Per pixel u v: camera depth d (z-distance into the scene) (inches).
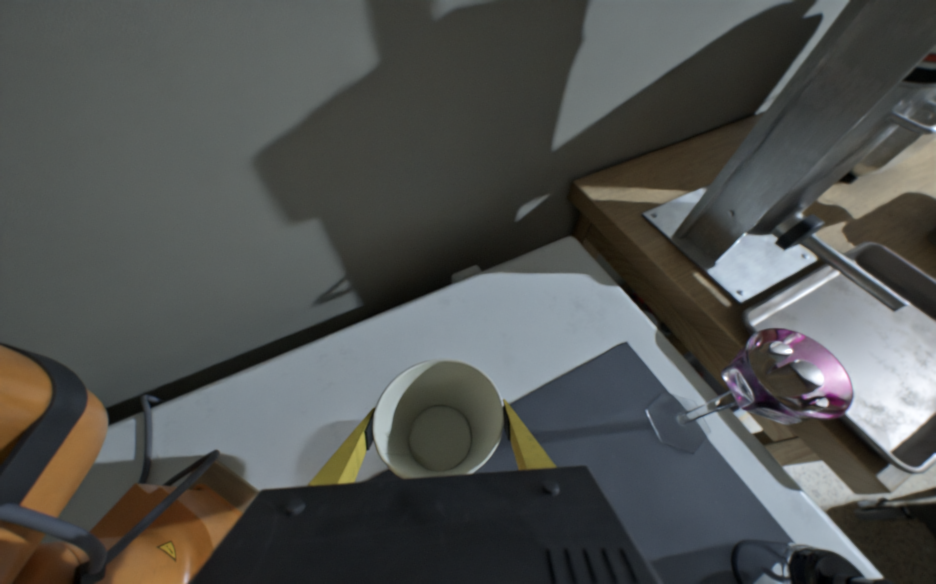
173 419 17.83
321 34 12.78
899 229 24.27
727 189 19.75
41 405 6.79
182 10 10.72
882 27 12.68
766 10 22.71
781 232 19.71
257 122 14.00
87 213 13.67
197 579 4.00
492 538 4.38
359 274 23.94
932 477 47.96
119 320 17.98
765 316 20.22
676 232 23.14
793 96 15.20
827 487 47.11
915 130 13.72
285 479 16.44
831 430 16.87
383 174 18.65
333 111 15.02
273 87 13.34
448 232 24.95
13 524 6.94
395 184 19.53
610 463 16.87
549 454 17.05
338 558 4.19
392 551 4.25
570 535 4.37
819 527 15.71
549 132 22.01
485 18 15.01
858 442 16.59
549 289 22.53
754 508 15.94
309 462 16.84
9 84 10.24
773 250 22.74
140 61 11.14
